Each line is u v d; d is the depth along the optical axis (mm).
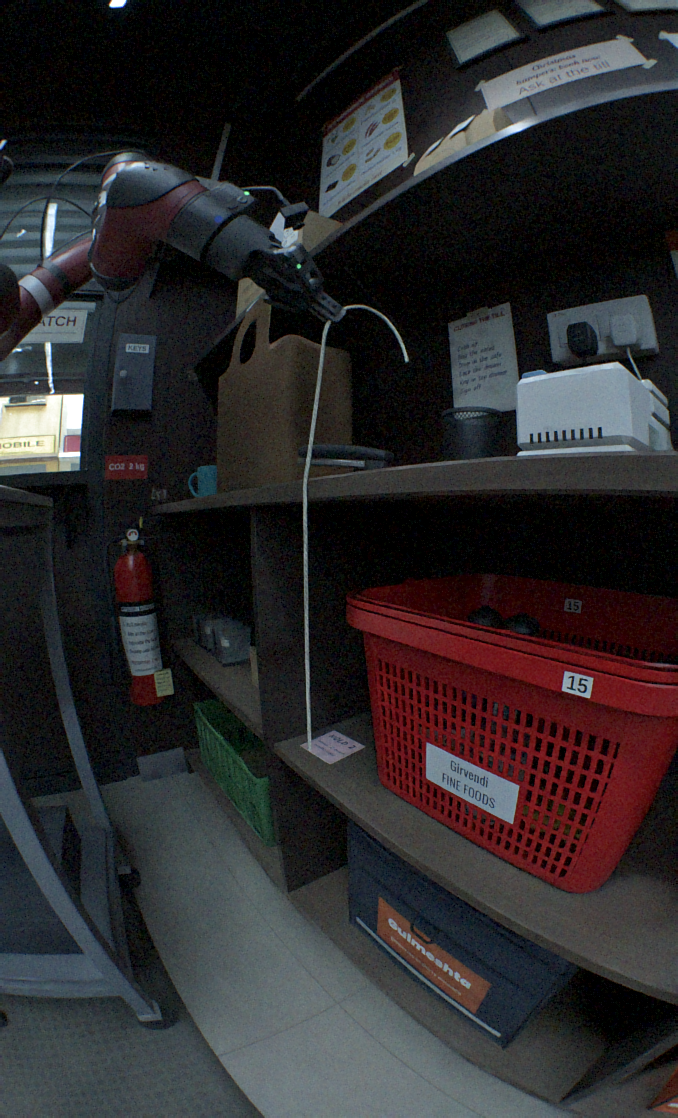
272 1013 459
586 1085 157
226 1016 436
